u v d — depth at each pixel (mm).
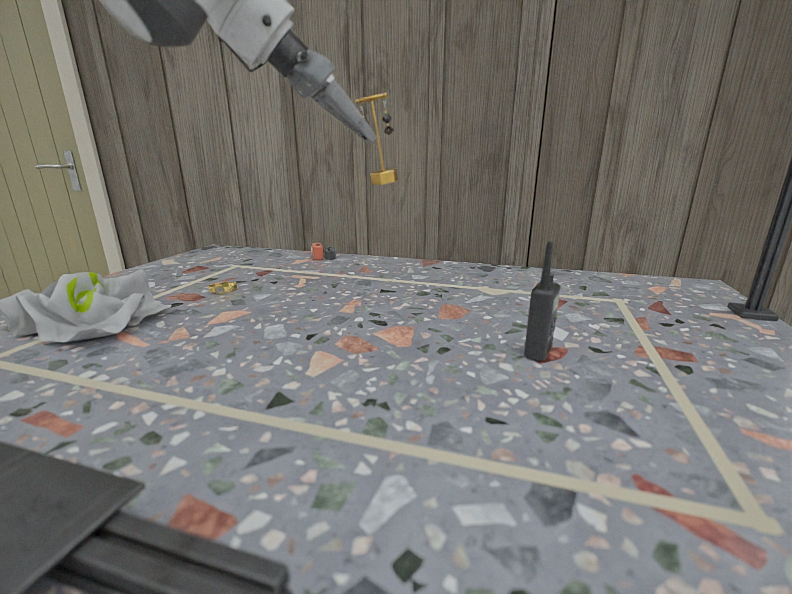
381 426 474
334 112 579
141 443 447
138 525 302
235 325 756
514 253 1308
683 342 680
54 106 1619
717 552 323
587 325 749
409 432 463
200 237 1639
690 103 1062
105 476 340
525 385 556
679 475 400
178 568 270
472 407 508
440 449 436
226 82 1394
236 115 1424
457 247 1360
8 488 328
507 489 384
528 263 1313
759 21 975
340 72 1280
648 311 814
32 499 317
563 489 384
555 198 1227
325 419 486
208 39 1355
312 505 367
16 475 341
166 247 1705
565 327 741
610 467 410
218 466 414
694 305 845
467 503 369
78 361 626
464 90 1199
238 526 347
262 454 430
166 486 389
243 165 1480
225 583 268
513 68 1147
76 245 1836
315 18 1248
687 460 419
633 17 1032
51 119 1644
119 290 758
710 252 1161
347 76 1278
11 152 1761
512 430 466
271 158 1441
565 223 1243
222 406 512
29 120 1676
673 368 598
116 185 1670
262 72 1348
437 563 315
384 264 1170
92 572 278
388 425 475
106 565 272
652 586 297
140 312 801
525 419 485
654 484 389
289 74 546
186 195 1591
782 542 331
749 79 1014
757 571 308
